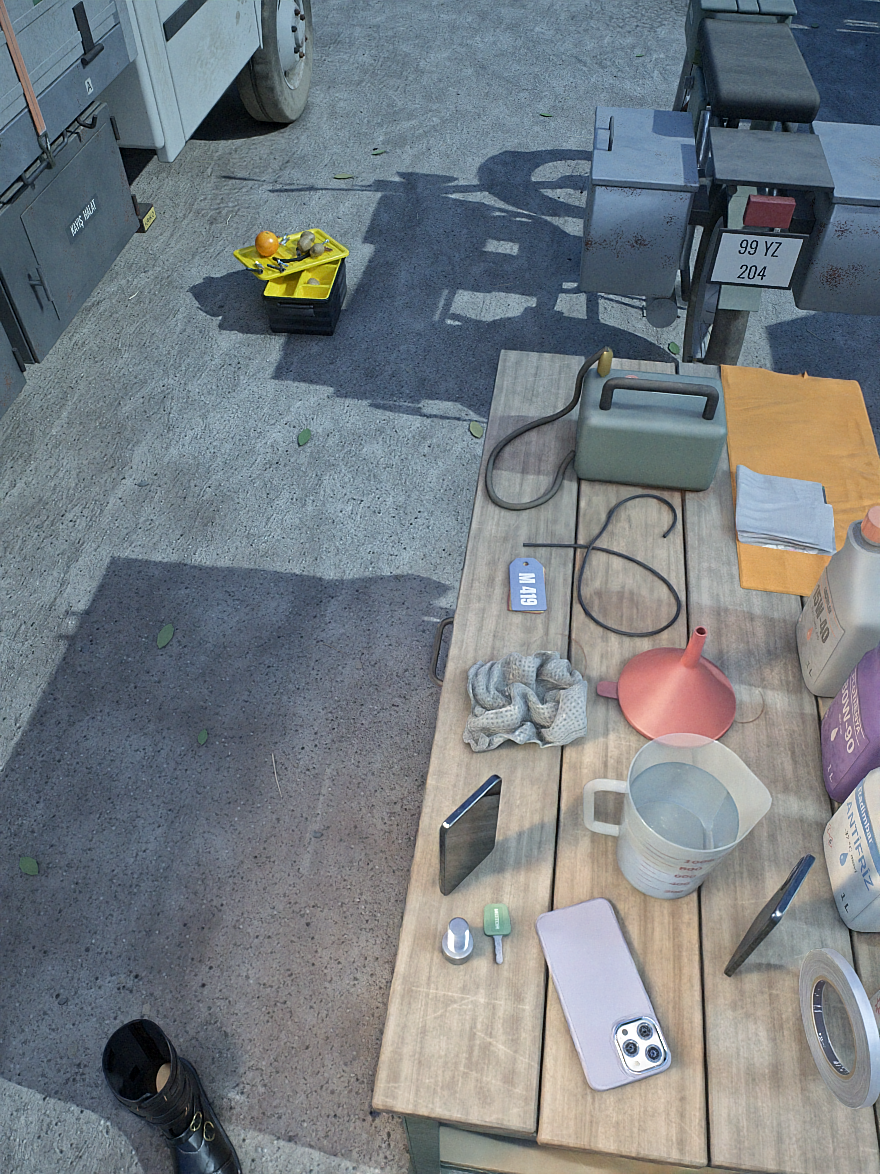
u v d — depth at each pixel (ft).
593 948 2.787
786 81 6.885
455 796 3.160
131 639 6.844
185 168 11.927
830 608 3.213
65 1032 5.037
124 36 7.409
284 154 12.192
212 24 9.434
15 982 5.212
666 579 3.793
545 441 4.388
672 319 7.664
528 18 15.724
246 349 9.263
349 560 7.375
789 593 3.761
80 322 9.596
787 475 4.233
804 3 16.380
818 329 9.532
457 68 14.219
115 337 9.412
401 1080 2.576
